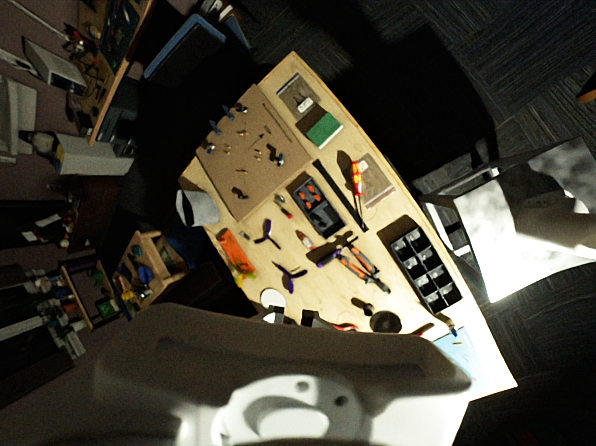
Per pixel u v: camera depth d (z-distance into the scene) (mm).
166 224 2128
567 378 1115
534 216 484
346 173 605
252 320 130
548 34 905
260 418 71
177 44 722
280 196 679
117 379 58
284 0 1349
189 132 1840
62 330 1912
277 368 75
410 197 559
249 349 100
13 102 1254
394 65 1214
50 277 2171
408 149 1286
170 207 2068
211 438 62
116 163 2014
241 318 129
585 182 474
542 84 938
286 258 712
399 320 615
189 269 2104
